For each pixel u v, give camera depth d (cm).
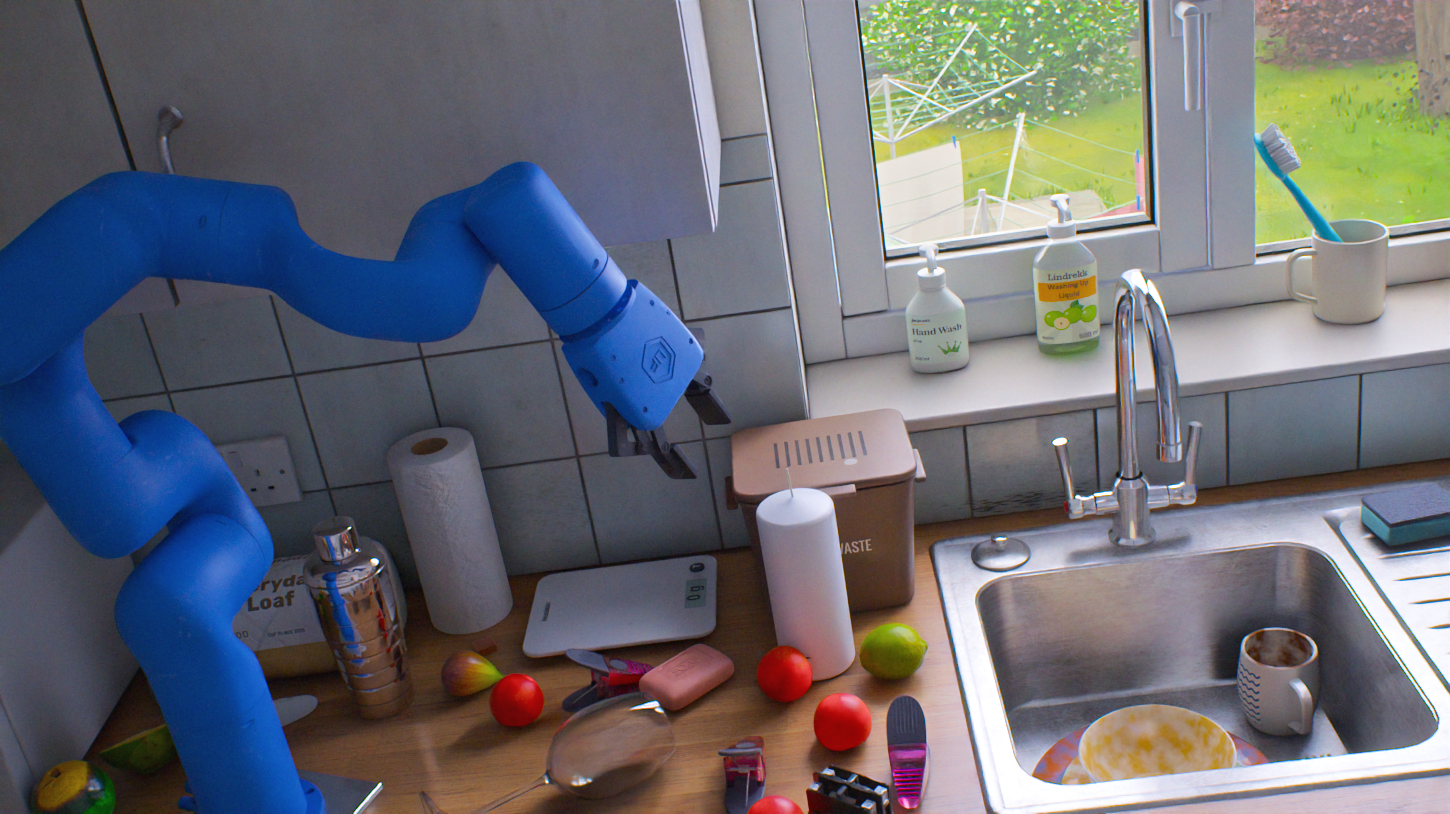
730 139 162.8
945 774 141.2
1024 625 172.0
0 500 164.4
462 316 117.6
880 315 191.5
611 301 122.6
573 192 132.9
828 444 167.1
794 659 152.8
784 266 168.7
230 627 136.7
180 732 138.0
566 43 127.3
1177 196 184.9
